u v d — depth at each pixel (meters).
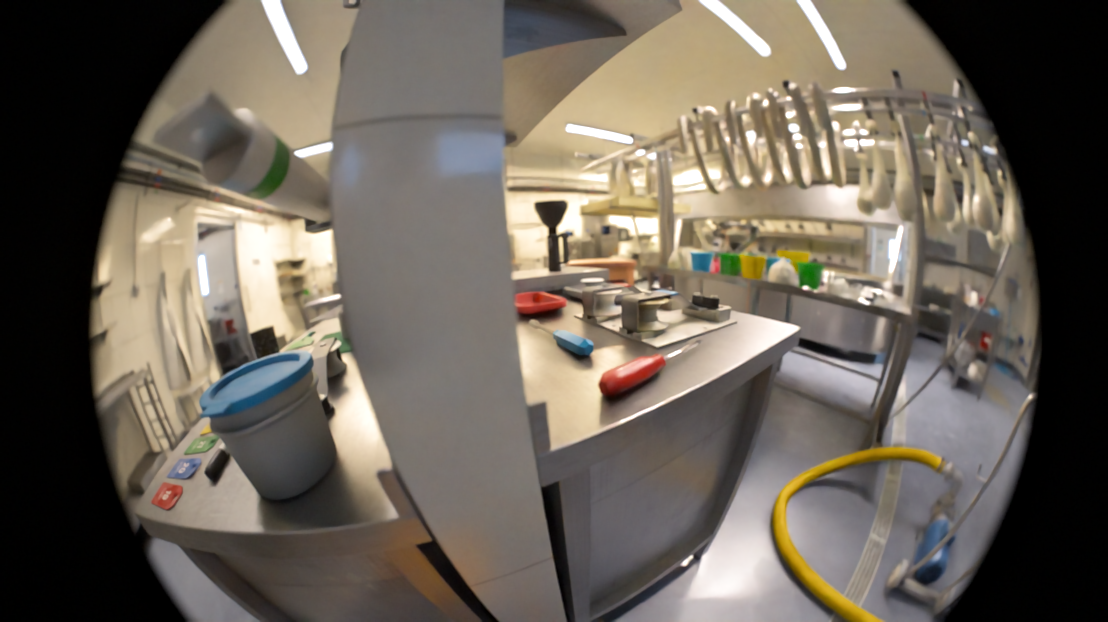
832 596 0.342
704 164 1.637
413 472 0.159
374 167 0.109
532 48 0.206
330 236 4.232
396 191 0.119
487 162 0.137
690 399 0.292
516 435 0.190
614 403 0.279
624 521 0.431
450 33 0.098
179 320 0.933
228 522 0.084
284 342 3.337
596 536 0.405
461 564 0.197
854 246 3.283
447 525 0.180
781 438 1.257
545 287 0.928
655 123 4.054
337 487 0.176
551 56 0.310
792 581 0.508
